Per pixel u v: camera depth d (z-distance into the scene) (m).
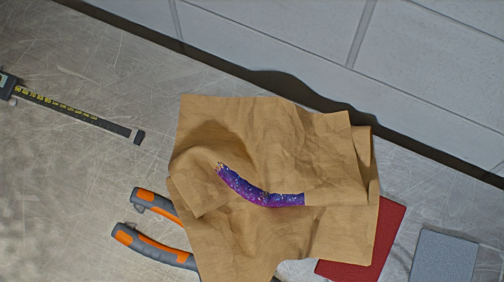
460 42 0.674
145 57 0.975
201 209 0.898
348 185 0.879
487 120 0.812
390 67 0.793
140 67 0.972
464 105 0.802
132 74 0.970
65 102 0.963
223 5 0.829
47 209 0.934
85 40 0.980
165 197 0.915
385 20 0.698
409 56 0.748
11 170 0.944
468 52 0.685
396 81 0.821
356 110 0.964
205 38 0.952
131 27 1.035
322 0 0.716
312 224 0.884
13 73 0.972
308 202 0.875
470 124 0.843
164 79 0.968
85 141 0.952
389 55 0.767
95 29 0.984
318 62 0.867
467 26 0.642
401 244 0.921
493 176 0.973
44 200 0.936
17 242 0.925
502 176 0.958
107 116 0.958
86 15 0.988
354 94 0.914
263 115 0.894
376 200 0.921
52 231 0.928
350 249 0.908
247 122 0.924
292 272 0.915
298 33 0.814
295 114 0.903
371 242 0.910
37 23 0.986
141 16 0.975
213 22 0.889
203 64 0.972
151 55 0.975
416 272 0.904
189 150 0.898
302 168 0.891
